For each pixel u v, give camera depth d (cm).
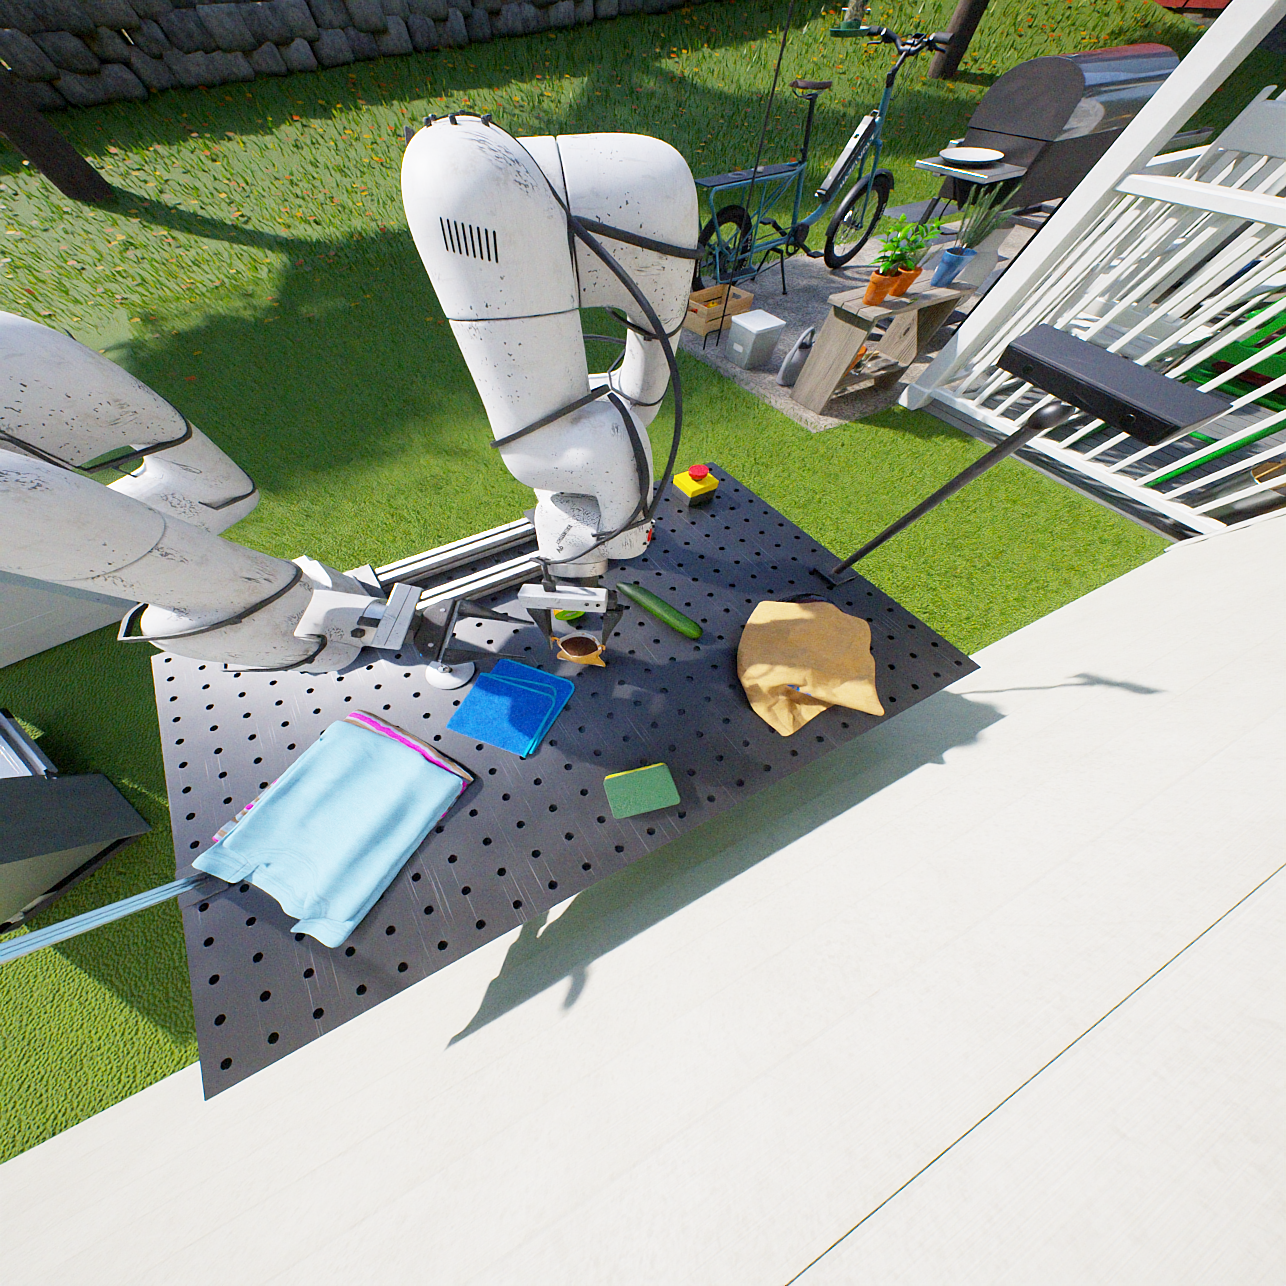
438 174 13.9
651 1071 32.7
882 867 45.1
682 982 41.4
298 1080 57.6
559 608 34.8
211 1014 38.4
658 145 18.7
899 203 347.9
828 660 48.2
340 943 39.9
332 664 35.3
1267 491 130.7
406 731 52.1
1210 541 131.6
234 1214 38.4
